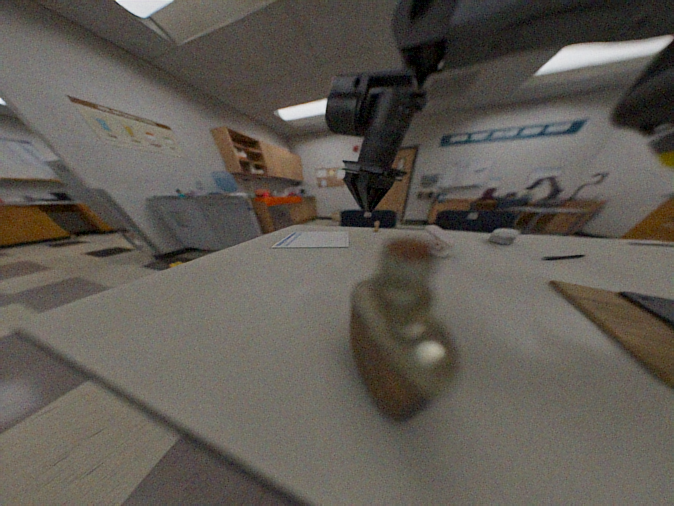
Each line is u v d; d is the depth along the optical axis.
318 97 2.050
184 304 0.243
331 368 0.150
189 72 1.597
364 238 0.577
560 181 2.584
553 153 2.431
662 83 0.111
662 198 1.698
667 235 1.335
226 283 0.299
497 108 2.338
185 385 0.139
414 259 0.058
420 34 0.140
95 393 0.571
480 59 0.152
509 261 0.369
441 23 0.131
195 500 0.367
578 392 0.129
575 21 0.111
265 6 1.047
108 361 0.160
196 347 0.173
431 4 0.135
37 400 0.554
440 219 1.141
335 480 0.092
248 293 0.267
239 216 1.783
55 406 0.538
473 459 0.098
